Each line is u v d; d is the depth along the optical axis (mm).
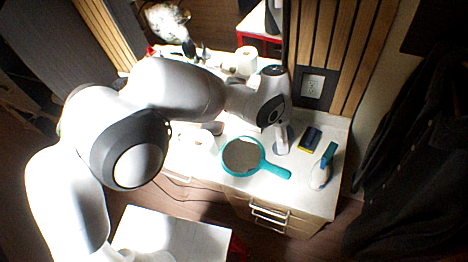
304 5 597
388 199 610
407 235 402
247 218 1399
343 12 571
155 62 331
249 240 1477
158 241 767
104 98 312
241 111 614
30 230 1686
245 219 1457
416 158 484
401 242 414
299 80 837
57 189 272
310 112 935
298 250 1402
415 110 588
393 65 660
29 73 980
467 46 494
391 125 676
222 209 1617
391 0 497
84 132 278
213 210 1621
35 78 942
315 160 885
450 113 437
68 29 938
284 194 828
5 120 2571
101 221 351
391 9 514
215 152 924
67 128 311
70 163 290
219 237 751
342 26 604
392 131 678
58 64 938
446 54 417
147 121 290
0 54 993
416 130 562
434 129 399
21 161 2132
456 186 305
